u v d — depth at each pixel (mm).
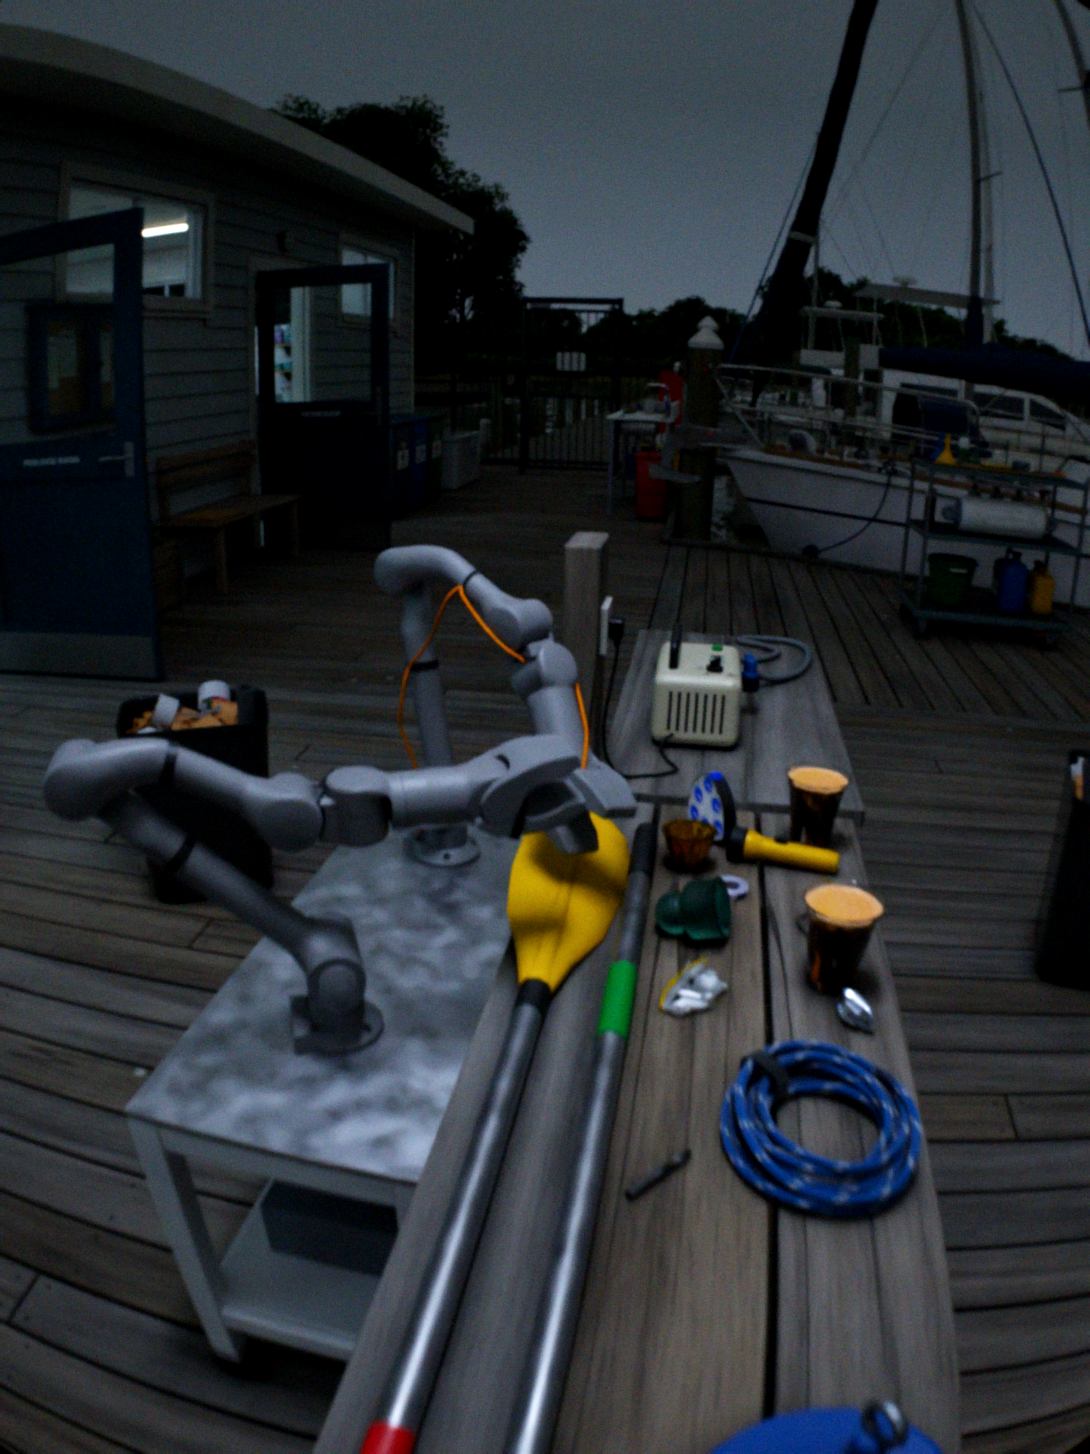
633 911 1206
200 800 2366
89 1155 1589
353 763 3370
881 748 3602
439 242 48551
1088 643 5221
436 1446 552
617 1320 674
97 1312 1245
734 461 7538
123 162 4587
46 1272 1304
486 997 1197
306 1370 1209
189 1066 1040
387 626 5067
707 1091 938
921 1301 667
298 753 3443
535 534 7776
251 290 6426
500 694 4089
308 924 1059
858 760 3487
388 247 9094
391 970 1245
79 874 2569
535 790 1124
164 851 965
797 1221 769
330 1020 1086
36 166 3846
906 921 2452
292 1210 1160
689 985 1097
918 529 5020
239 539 6832
